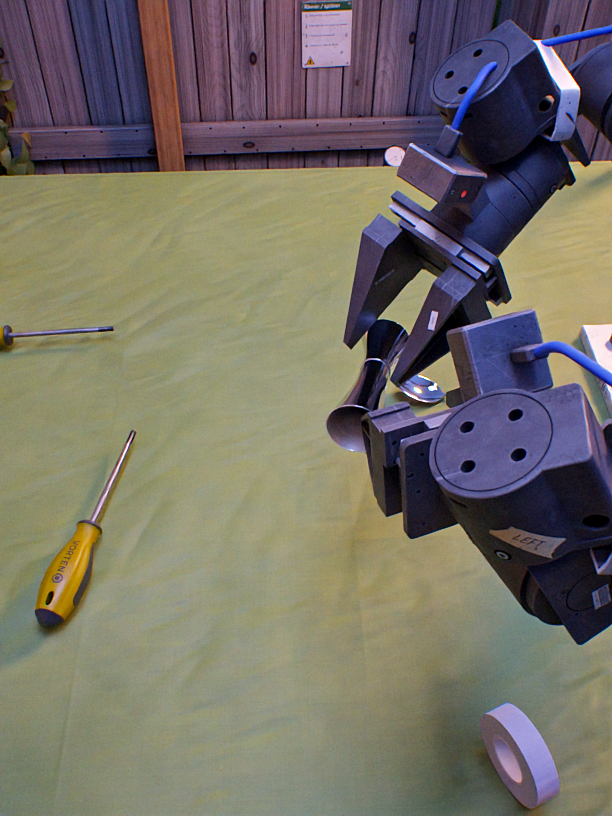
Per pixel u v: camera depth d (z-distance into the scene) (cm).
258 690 68.5
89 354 95.3
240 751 65.2
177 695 68.2
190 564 76.6
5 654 70.6
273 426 87.9
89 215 113.7
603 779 63.7
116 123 225.2
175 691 68.5
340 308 100.6
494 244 59.4
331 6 206.9
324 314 99.9
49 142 225.1
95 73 214.2
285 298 101.9
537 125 56.0
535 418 35.2
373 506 80.9
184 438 86.8
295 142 232.4
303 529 79.2
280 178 119.8
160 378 92.7
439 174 51.9
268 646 71.1
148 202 115.7
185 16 205.6
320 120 229.2
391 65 220.5
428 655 70.6
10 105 215.8
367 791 63.2
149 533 78.9
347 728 66.4
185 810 62.3
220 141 229.9
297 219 113.0
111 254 107.8
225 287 103.3
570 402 34.8
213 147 231.1
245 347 96.0
